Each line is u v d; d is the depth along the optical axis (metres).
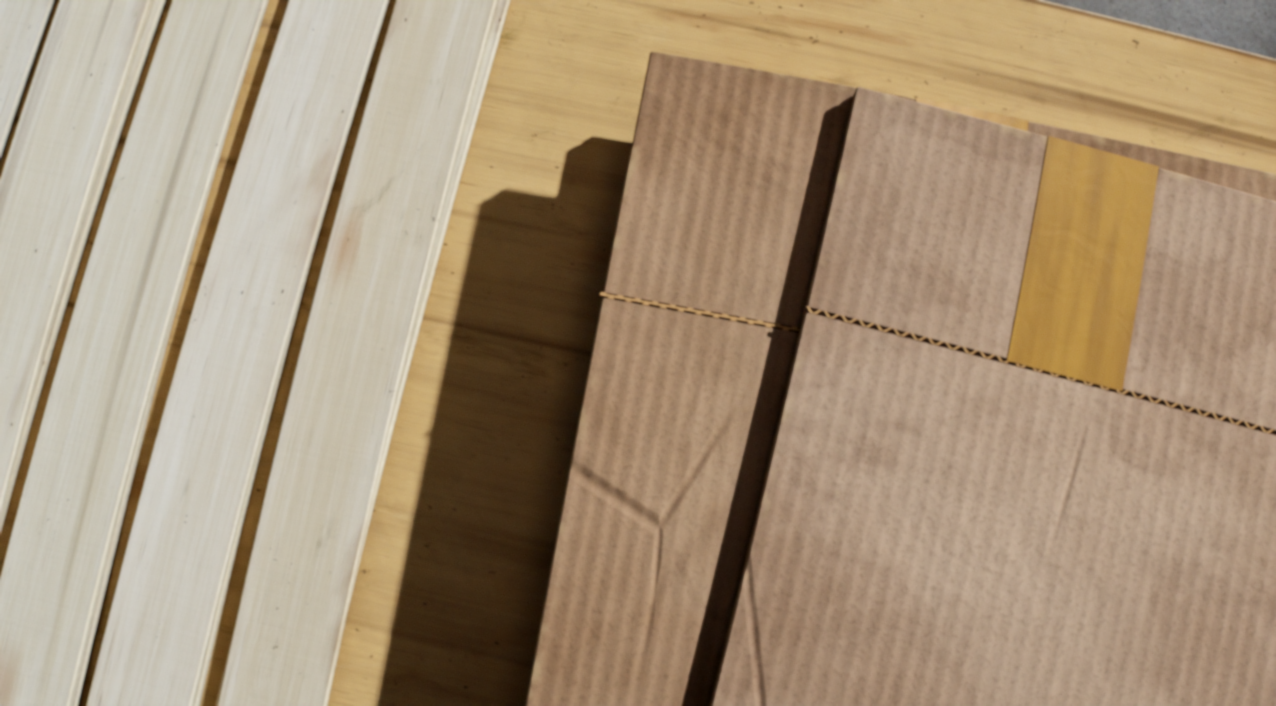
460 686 0.472
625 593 0.426
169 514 0.475
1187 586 0.417
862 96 0.448
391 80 0.507
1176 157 0.454
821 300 0.434
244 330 0.488
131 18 0.512
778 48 0.517
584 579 0.426
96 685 0.463
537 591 0.478
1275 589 0.417
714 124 0.455
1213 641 0.414
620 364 0.439
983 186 0.442
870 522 0.421
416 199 0.497
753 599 0.417
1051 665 0.412
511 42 0.518
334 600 0.469
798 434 0.426
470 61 0.508
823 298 0.434
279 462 0.478
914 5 0.521
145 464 0.487
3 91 0.511
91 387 0.484
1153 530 0.420
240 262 0.493
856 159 0.443
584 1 0.521
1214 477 0.424
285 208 0.497
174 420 0.482
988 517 0.421
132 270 0.492
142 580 0.470
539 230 0.503
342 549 0.473
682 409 0.437
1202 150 0.510
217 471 0.478
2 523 0.481
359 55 0.509
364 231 0.495
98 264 0.493
